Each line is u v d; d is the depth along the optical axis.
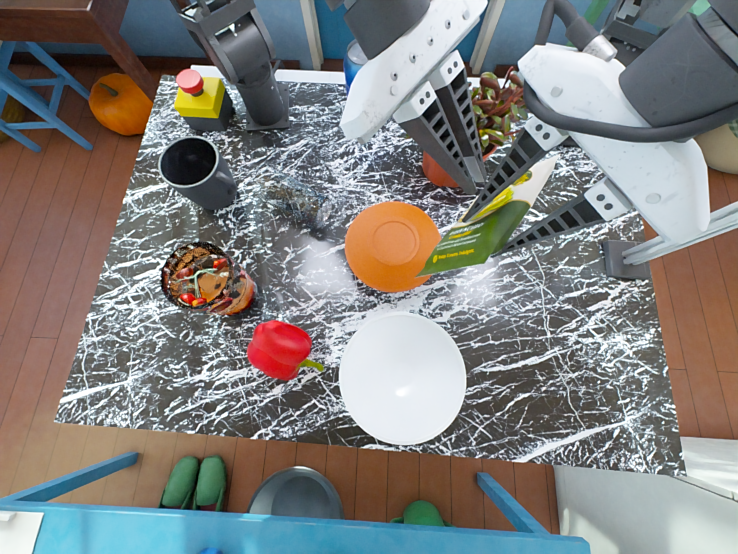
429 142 0.244
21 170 1.556
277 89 0.535
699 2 0.771
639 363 0.453
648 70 0.147
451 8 0.207
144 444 1.218
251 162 0.554
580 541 0.696
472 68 1.664
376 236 0.435
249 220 0.524
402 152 0.554
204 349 0.469
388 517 1.139
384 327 0.380
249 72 0.472
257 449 1.206
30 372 1.298
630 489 0.827
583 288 0.484
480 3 0.219
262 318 0.480
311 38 1.524
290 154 0.557
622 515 0.850
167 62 1.672
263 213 0.527
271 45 0.457
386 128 0.568
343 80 0.602
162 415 0.446
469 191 0.281
